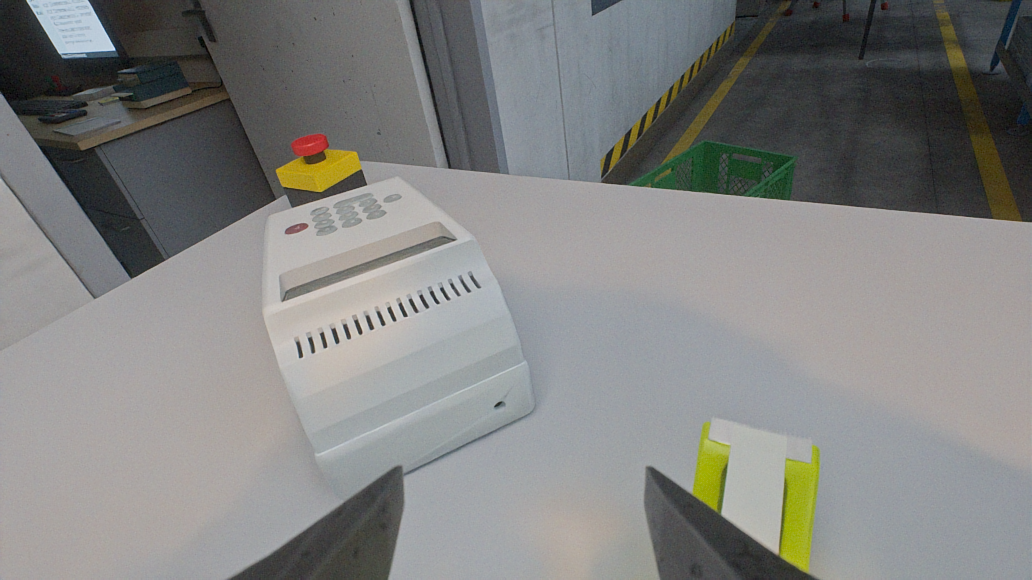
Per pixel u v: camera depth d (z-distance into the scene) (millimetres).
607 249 465
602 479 278
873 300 363
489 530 264
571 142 1861
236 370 398
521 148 1567
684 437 293
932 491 249
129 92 1946
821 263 405
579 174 1971
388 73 1399
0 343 616
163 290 518
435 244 315
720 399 311
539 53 1560
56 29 2326
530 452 299
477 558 253
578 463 288
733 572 78
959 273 373
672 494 103
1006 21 2926
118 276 698
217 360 412
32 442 365
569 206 544
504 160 1475
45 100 2318
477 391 291
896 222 436
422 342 274
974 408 282
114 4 2305
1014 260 376
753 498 188
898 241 414
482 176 642
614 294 409
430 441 292
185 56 2268
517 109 1509
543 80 1610
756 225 463
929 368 308
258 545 275
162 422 362
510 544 256
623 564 241
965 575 219
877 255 403
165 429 356
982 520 235
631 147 2571
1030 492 243
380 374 268
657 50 2660
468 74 1338
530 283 438
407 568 254
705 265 424
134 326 470
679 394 318
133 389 397
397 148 1544
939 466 259
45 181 616
